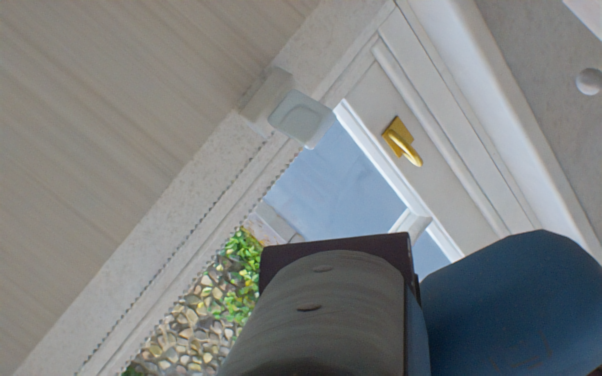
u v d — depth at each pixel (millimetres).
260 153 910
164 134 864
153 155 862
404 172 1116
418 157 1049
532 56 1152
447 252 1279
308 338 79
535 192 1224
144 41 854
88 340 873
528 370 125
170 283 925
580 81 714
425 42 1015
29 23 827
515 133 1086
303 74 910
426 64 1032
